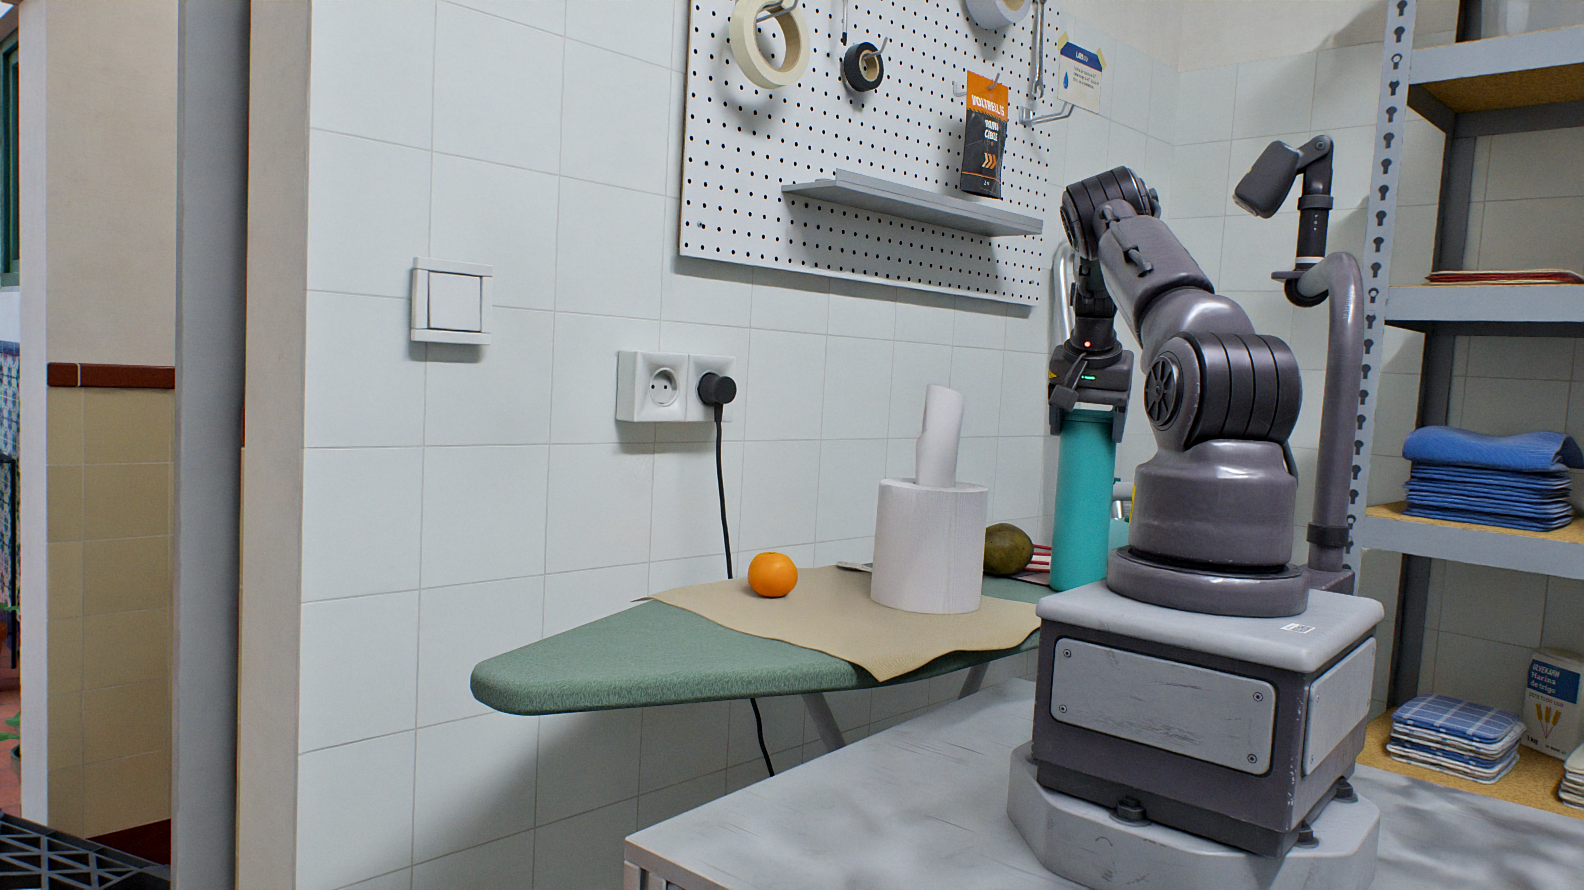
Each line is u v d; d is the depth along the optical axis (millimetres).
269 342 1073
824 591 1311
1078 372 1255
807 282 1480
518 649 986
